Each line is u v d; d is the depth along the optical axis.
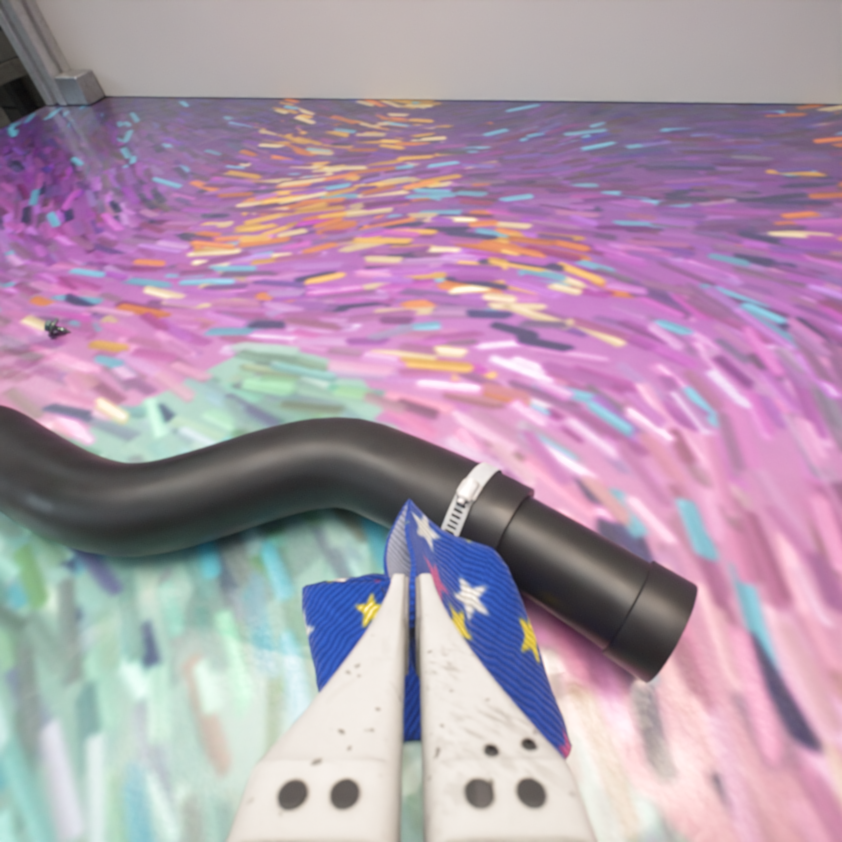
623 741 0.178
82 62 0.704
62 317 0.375
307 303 0.363
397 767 0.079
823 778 0.167
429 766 0.078
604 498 0.241
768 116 0.511
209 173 0.526
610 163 0.470
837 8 0.464
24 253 0.444
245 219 0.454
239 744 0.186
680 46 0.515
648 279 0.350
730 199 0.412
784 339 0.302
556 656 0.198
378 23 0.572
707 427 0.264
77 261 0.428
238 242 0.428
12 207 0.509
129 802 0.177
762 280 0.340
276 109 0.641
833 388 0.275
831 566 0.212
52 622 0.222
